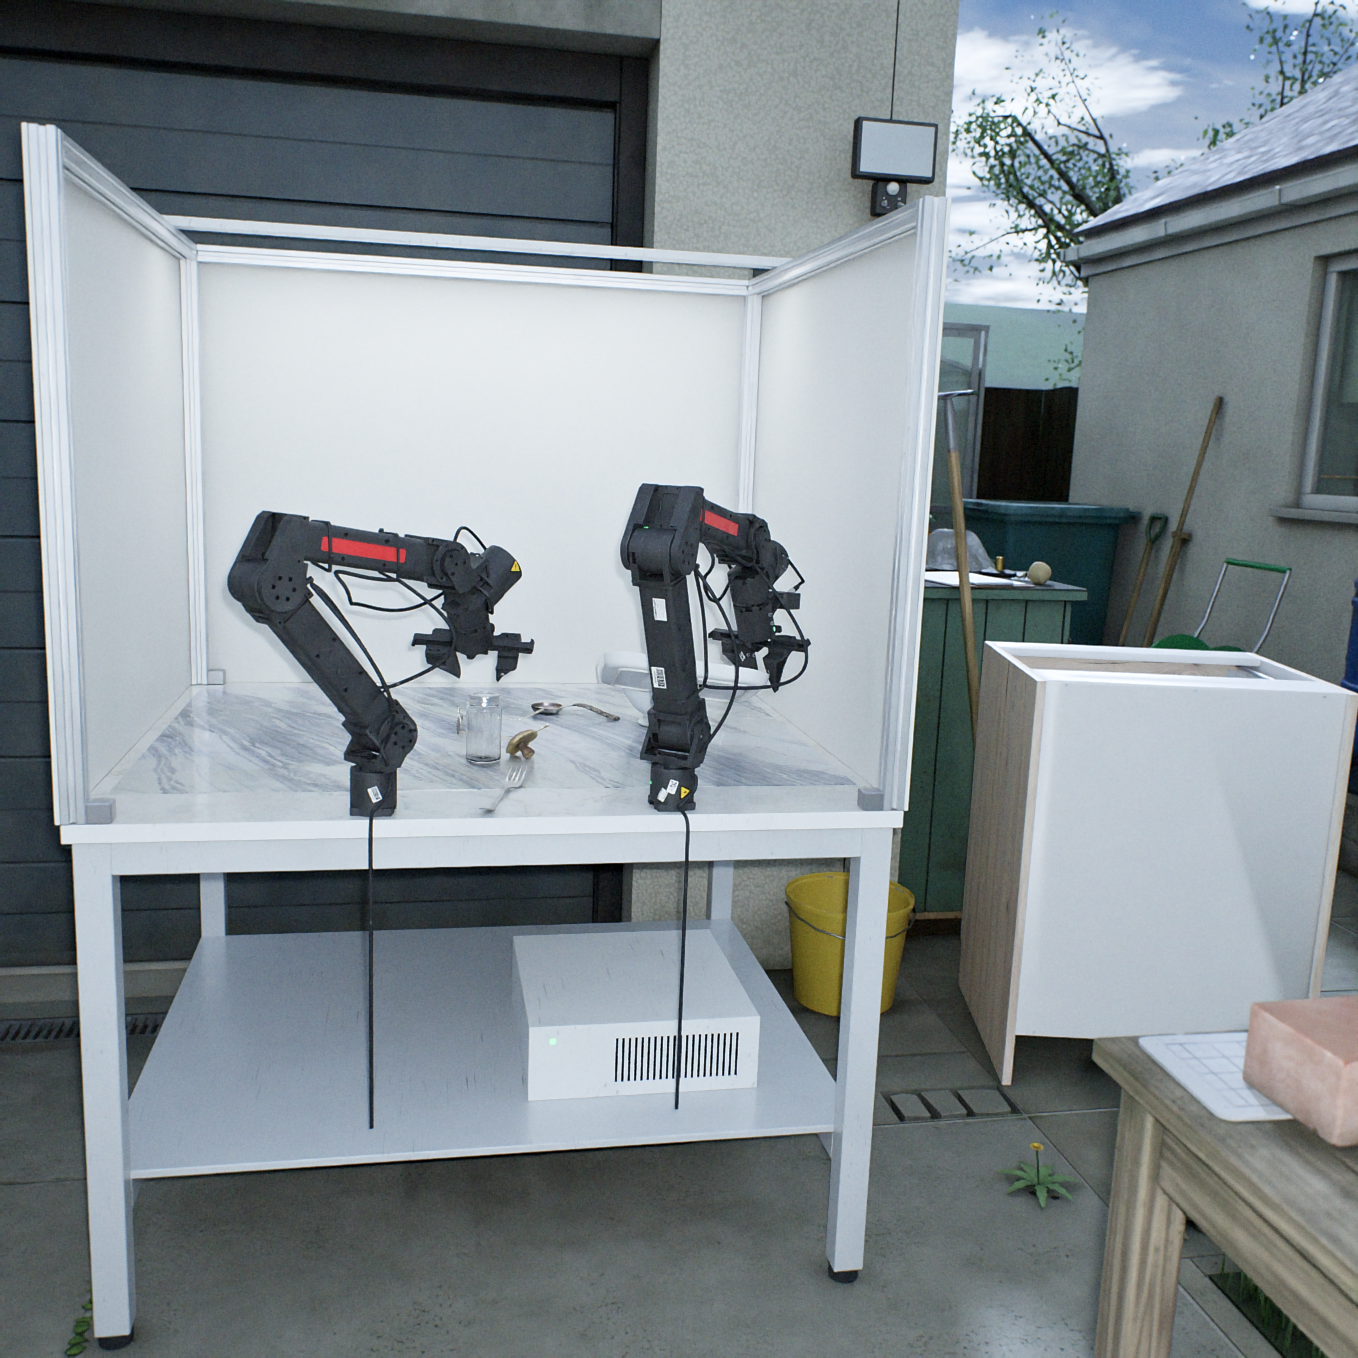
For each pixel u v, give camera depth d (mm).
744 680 1947
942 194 2869
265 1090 1989
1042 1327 1873
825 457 2184
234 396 2467
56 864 2926
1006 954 2603
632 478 2639
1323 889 2506
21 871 2912
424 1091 2005
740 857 1799
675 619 1696
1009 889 2601
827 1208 2147
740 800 1843
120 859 1639
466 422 2557
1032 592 3194
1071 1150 2358
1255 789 2485
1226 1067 1027
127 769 1881
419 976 2431
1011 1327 1870
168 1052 2098
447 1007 2304
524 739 2029
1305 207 5058
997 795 2747
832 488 2146
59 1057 2556
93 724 1770
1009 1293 1947
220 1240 1999
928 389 1720
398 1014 2268
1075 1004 2572
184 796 1755
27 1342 1762
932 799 3270
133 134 2691
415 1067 2080
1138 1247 1027
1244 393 5464
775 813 1787
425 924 3114
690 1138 1911
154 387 2163
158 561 2201
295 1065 2071
